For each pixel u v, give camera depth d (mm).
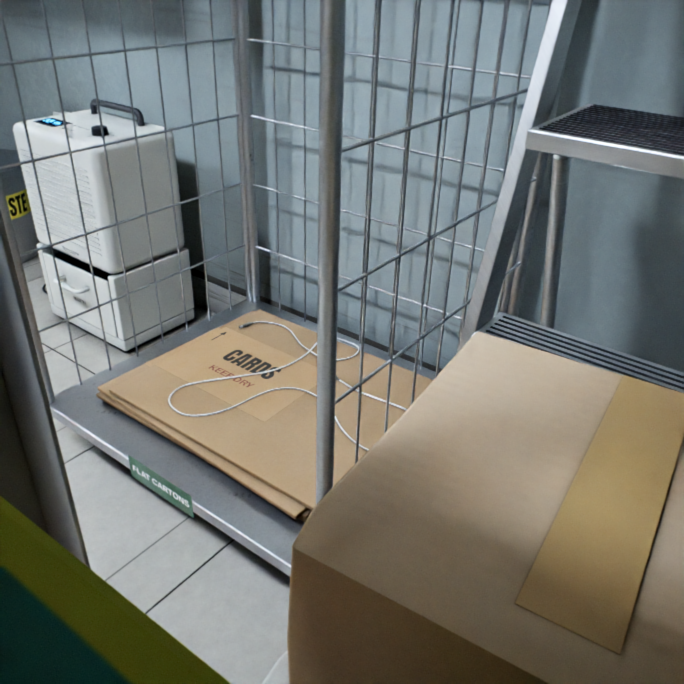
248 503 1056
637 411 445
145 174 1511
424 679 333
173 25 1514
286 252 1588
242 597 1052
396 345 1492
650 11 940
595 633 299
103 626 76
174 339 1483
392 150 1292
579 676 290
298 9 1294
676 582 327
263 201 1566
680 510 371
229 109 1513
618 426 430
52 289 1740
